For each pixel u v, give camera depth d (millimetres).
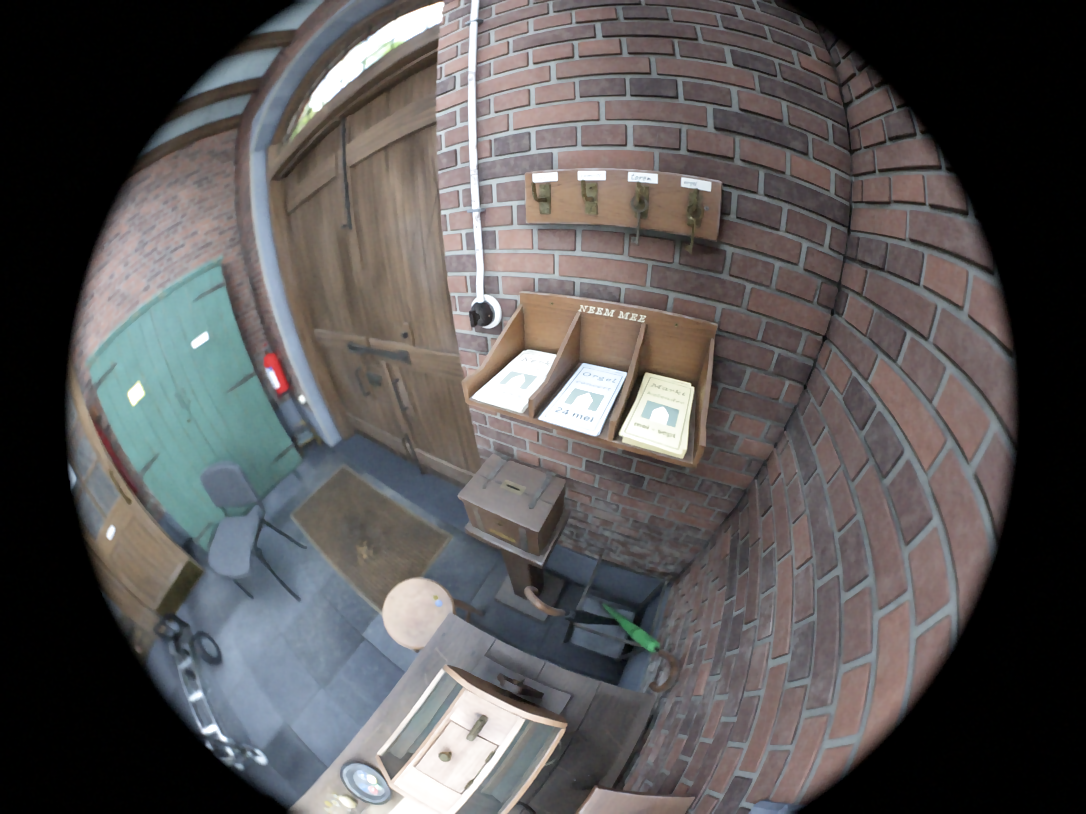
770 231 333
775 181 272
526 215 488
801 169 229
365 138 718
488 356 568
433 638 582
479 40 254
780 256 344
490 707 273
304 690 664
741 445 579
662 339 530
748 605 383
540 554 790
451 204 557
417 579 1001
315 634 982
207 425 1157
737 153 279
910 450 129
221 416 1275
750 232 351
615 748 332
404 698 425
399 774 138
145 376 566
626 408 505
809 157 206
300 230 1246
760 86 160
